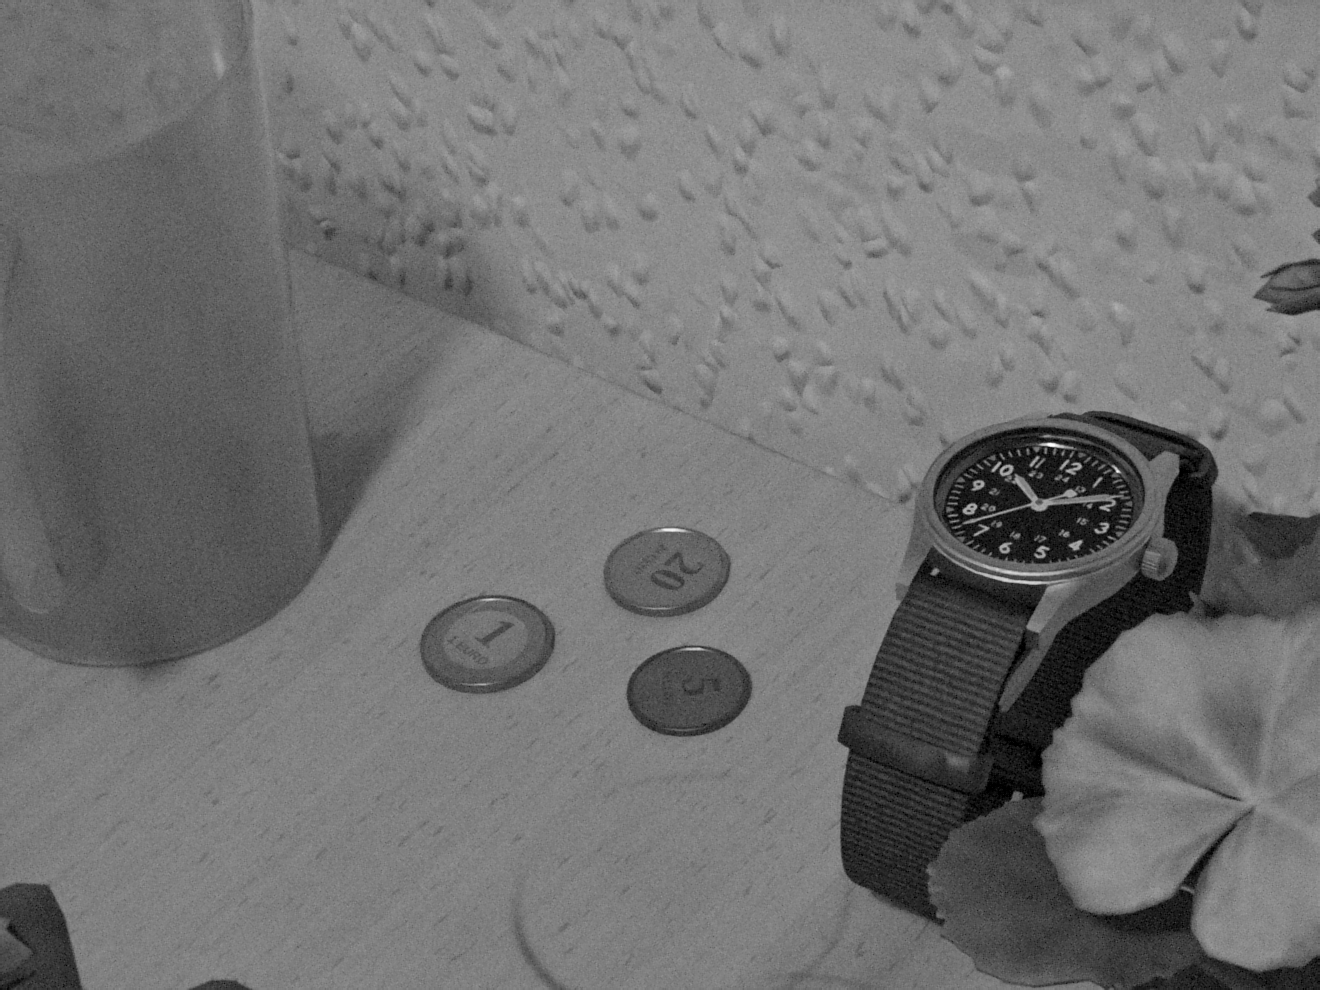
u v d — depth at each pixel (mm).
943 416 645
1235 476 607
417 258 717
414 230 711
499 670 608
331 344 683
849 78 607
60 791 594
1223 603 373
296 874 577
